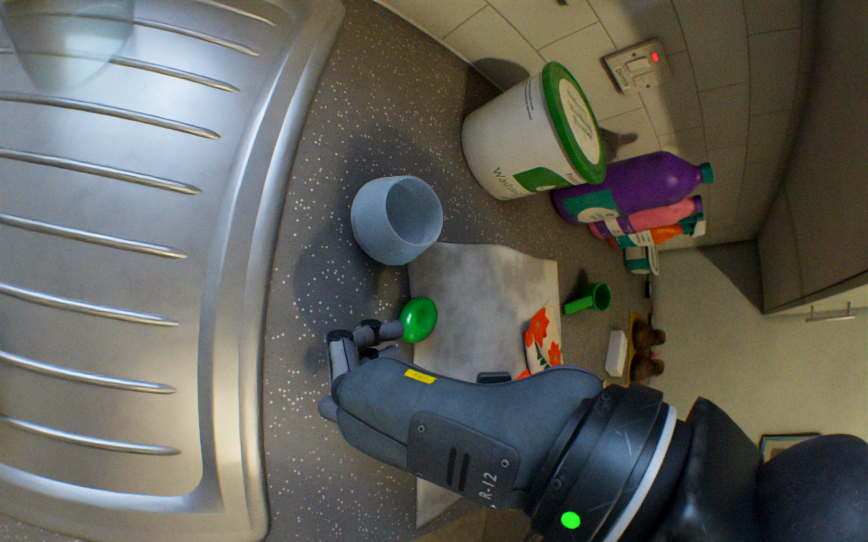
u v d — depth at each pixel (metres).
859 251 0.142
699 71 0.270
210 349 0.153
